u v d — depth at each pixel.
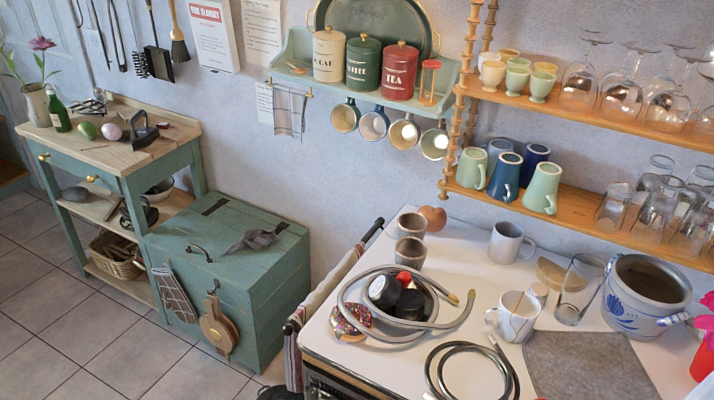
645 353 1.078
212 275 1.600
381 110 1.328
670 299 1.126
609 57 1.046
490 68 1.012
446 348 1.070
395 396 0.975
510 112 1.219
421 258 1.186
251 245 1.680
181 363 1.901
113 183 1.651
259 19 1.449
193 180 1.955
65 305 2.117
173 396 1.783
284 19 1.415
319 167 1.646
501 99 1.025
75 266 2.319
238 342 1.780
